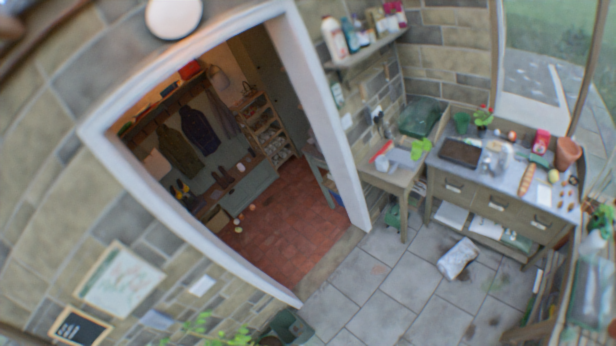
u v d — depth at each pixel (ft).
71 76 1.383
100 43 1.493
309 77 3.694
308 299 6.068
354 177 5.329
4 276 0.908
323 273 6.534
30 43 0.791
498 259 4.323
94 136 1.781
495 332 3.070
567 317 1.141
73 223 1.802
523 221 3.062
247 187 9.775
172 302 3.186
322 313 5.588
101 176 2.004
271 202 9.769
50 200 1.518
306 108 4.517
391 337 4.361
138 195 2.347
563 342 0.987
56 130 1.432
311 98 4.128
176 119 7.858
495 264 4.287
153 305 2.912
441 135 4.775
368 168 5.039
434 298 4.604
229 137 9.443
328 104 4.011
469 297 4.118
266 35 7.761
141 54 1.895
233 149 10.030
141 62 1.942
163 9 1.597
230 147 9.897
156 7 1.566
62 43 1.146
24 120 1.066
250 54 7.658
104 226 2.140
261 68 8.178
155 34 1.838
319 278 6.456
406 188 4.302
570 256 1.745
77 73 1.426
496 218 3.726
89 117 1.720
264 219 9.204
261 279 4.402
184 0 1.680
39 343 1.145
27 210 1.257
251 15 2.522
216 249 3.437
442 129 4.711
